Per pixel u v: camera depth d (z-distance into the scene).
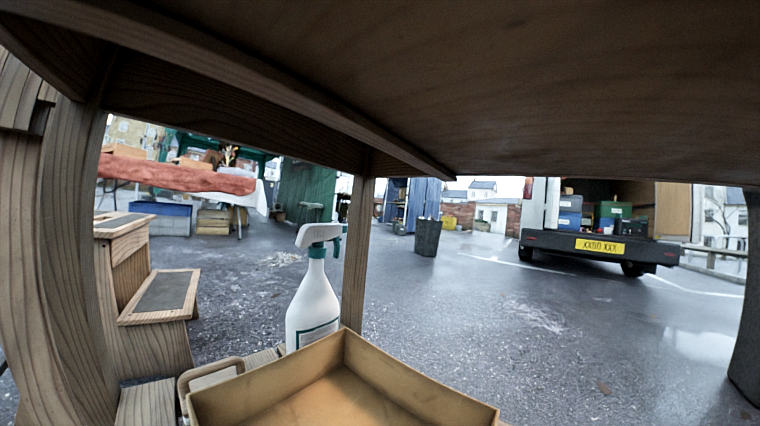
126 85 0.110
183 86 0.162
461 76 0.088
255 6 0.050
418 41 0.070
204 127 0.192
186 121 0.173
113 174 0.847
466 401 0.180
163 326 0.300
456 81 0.093
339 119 0.130
